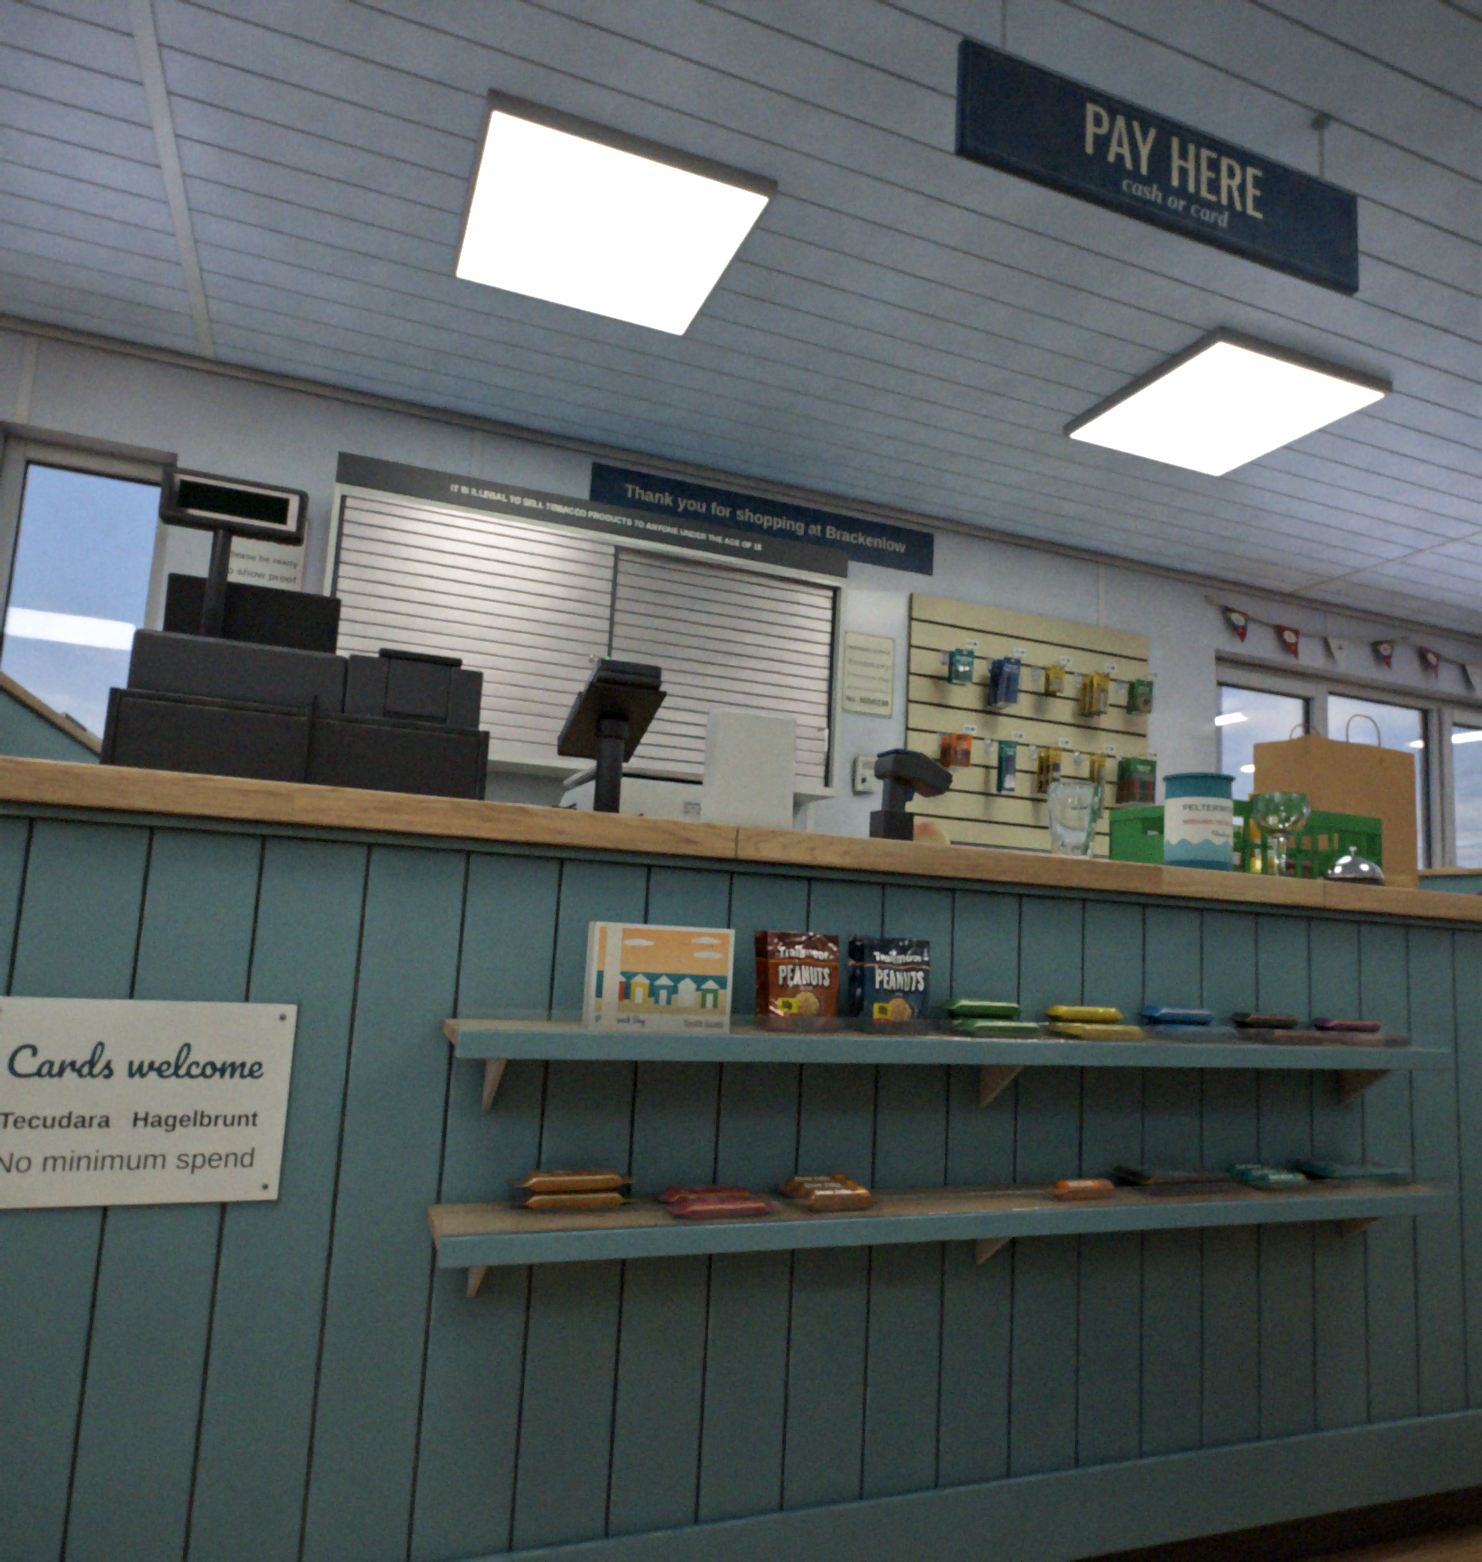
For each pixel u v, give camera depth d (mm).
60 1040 961
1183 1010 1370
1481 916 1613
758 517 3697
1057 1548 1270
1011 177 2176
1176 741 4278
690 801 1482
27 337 2938
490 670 3080
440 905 1096
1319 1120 1495
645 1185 1144
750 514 3687
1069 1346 1314
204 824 1011
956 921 1315
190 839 1018
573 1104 1125
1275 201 1907
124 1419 955
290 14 1876
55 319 2925
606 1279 1120
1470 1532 1573
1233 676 4539
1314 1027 1483
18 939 961
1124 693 4180
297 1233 1019
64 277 2721
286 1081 1025
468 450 3355
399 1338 1043
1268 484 3518
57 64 2019
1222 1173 1333
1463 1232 1575
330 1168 1035
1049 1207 1200
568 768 3142
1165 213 1807
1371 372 2817
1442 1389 1530
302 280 2676
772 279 2563
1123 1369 1339
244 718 1195
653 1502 1115
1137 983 1405
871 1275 1230
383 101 2066
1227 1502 1365
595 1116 1132
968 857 1297
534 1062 1115
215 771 1179
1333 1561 1475
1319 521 3789
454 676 1313
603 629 3215
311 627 1346
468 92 2035
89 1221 959
